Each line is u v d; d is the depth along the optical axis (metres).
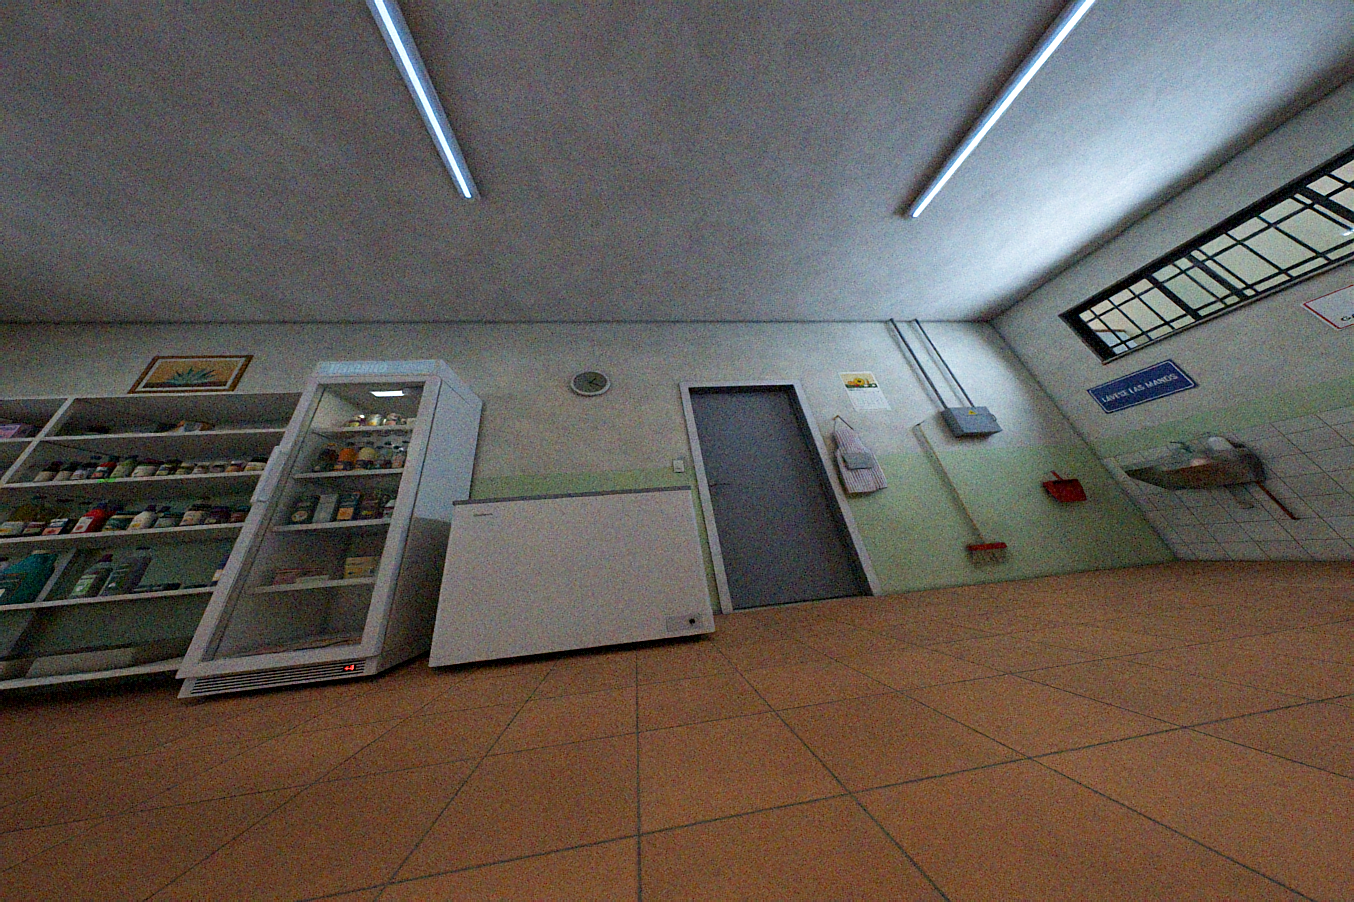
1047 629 1.191
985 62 1.605
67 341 2.509
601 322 3.101
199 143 1.636
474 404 2.412
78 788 0.722
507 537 1.558
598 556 1.555
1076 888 0.348
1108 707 0.672
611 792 0.557
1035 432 2.953
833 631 1.423
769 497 2.544
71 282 2.271
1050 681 0.803
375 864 0.457
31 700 1.497
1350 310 1.842
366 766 0.705
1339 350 1.883
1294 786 0.448
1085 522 2.573
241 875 0.459
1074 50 1.592
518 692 1.050
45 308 2.447
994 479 2.682
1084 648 0.987
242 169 1.751
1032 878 0.362
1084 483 2.743
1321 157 1.886
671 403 2.744
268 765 0.745
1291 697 0.649
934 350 3.288
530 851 0.455
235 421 2.313
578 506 1.656
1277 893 0.328
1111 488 2.744
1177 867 0.360
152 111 1.516
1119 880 0.352
